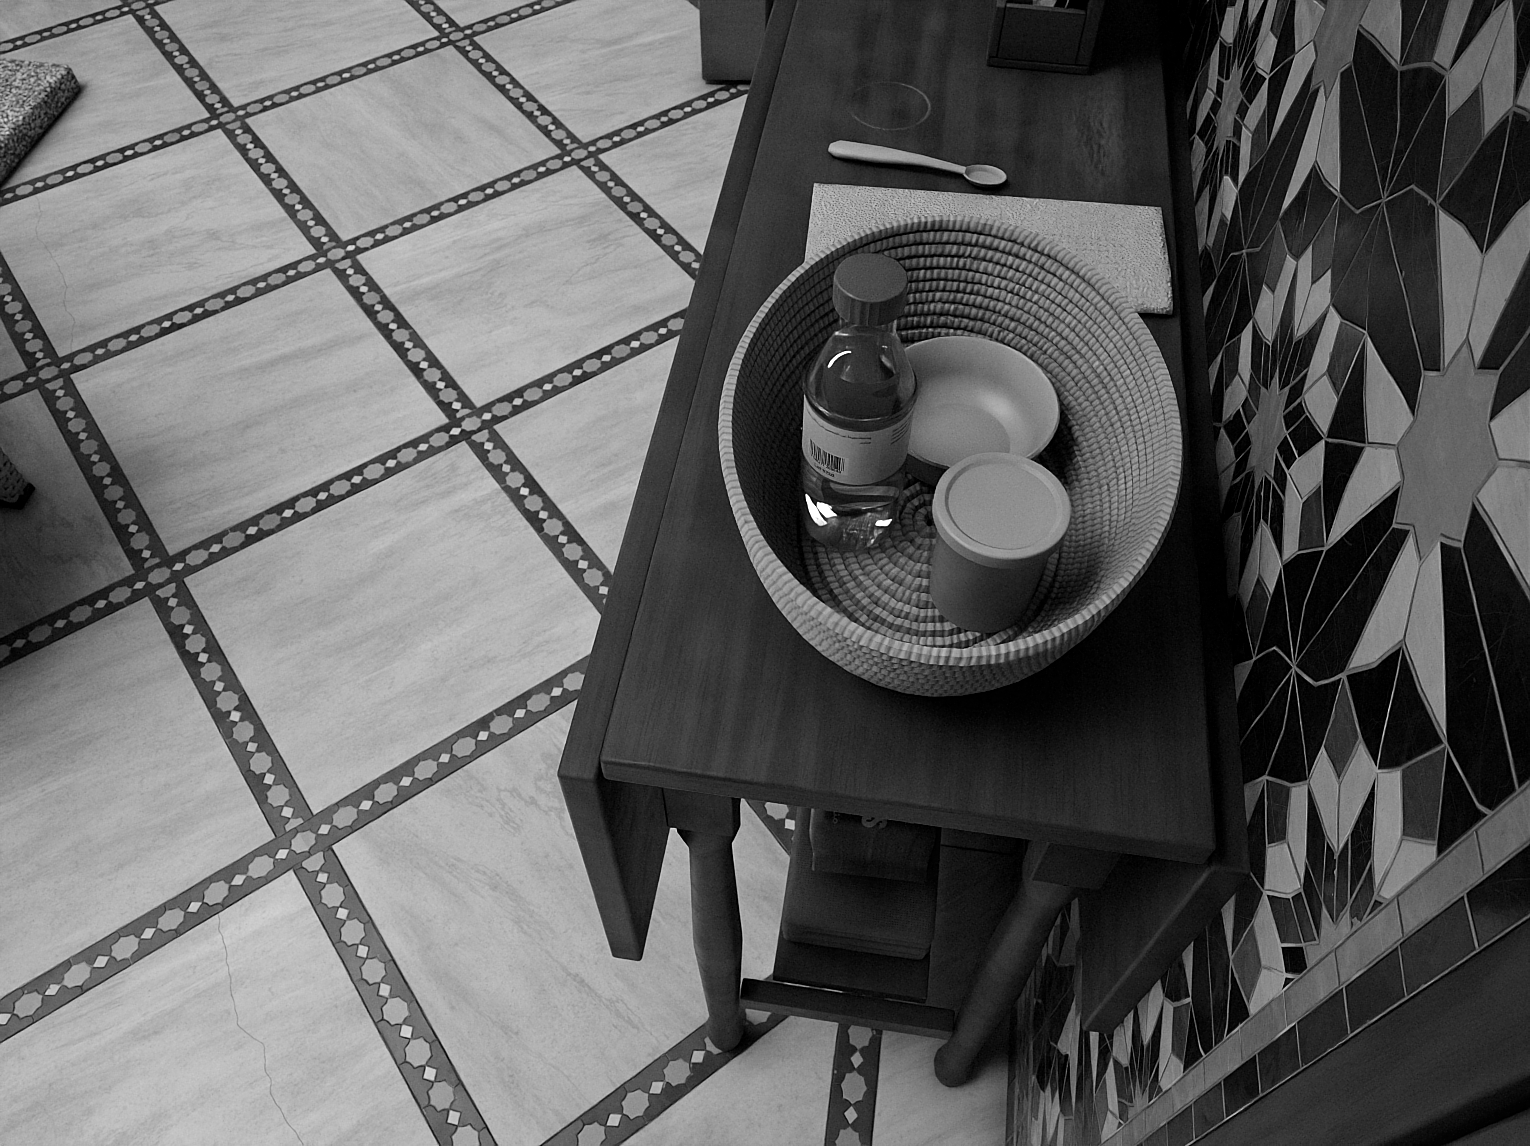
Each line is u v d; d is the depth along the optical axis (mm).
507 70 2237
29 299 1859
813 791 585
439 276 1902
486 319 1846
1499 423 404
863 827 1053
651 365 1793
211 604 1535
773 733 602
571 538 1604
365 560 1579
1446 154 472
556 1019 1242
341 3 2361
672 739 599
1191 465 740
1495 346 414
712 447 712
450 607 1537
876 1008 1086
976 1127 1187
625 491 1652
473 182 2041
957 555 585
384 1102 1194
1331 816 501
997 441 697
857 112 909
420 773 1402
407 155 2082
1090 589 611
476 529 1611
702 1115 1190
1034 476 595
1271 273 679
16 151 2041
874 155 863
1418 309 479
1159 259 797
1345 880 479
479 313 1854
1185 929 653
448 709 1451
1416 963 414
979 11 993
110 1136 1172
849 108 912
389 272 1906
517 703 1457
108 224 1965
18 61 2144
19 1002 1245
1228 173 802
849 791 584
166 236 1950
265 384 1761
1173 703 615
